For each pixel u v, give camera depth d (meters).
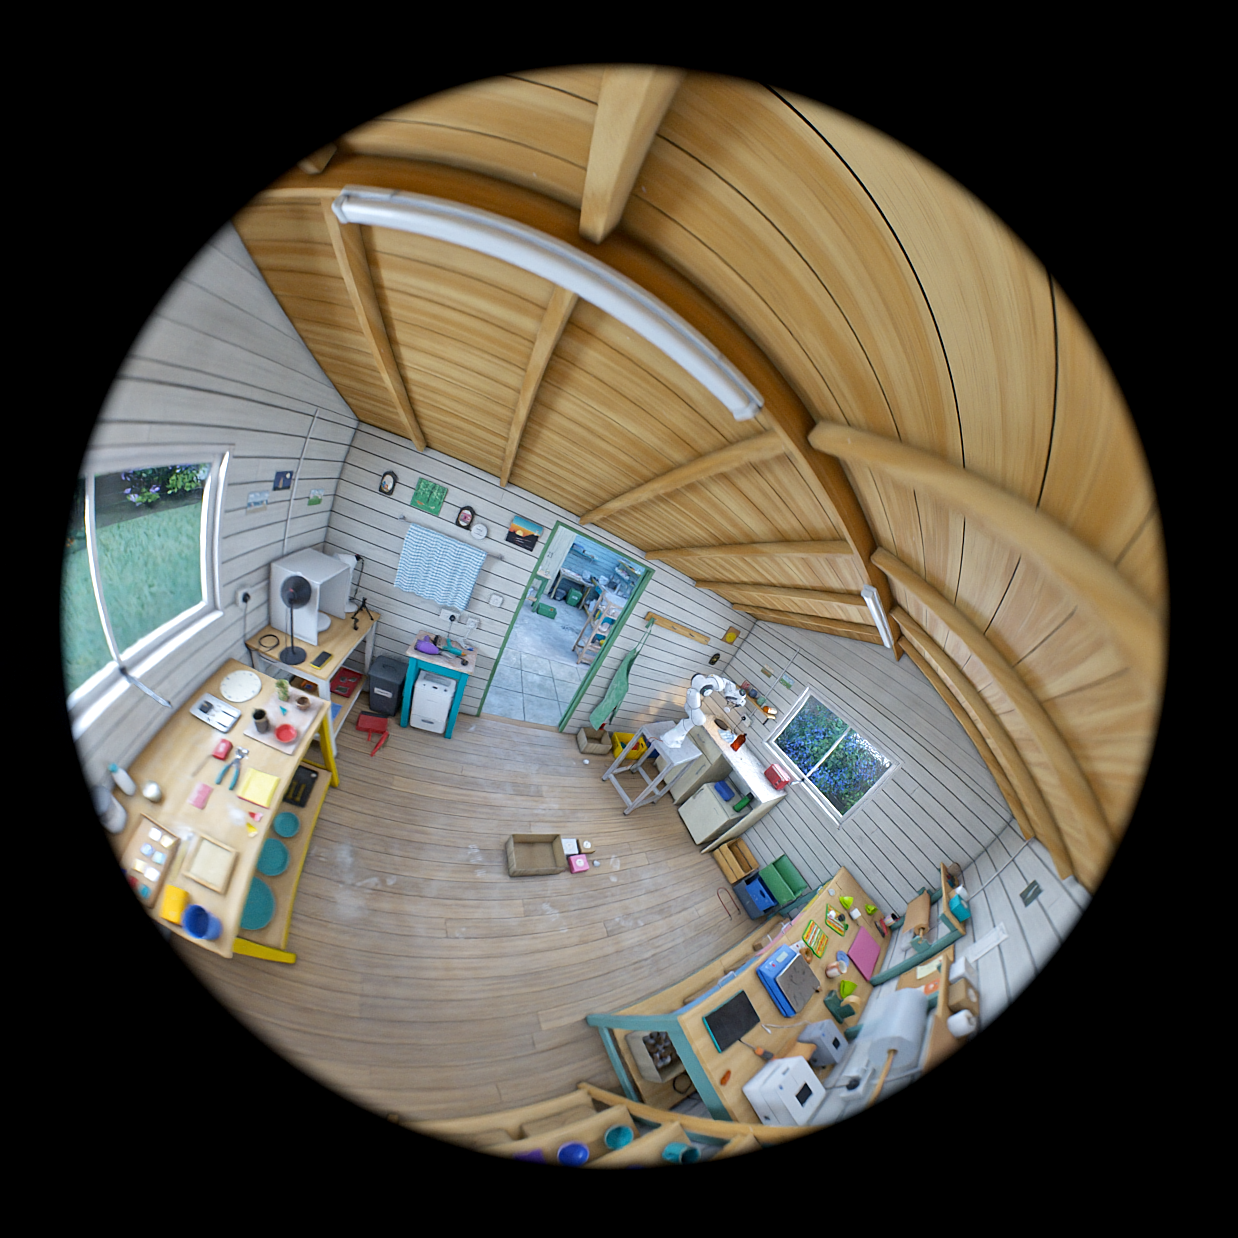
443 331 0.487
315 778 0.901
